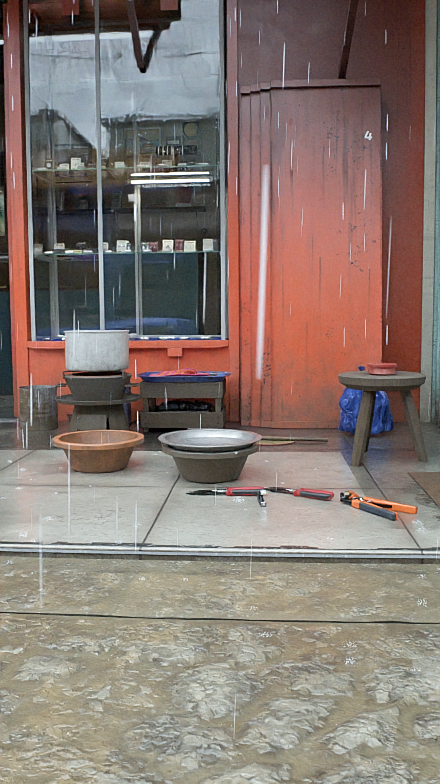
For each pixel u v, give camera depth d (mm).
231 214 3199
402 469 2238
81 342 2645
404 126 3108
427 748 809
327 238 3065
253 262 3141
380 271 3052
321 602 1227
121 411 2758
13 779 753
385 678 960
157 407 3233
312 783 746
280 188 3072
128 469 2274
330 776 756
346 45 2863
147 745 816
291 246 3078
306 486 2025
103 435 2416
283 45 3108
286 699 919
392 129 3113
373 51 3082
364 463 2337
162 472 2226
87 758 792
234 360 3270
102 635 1111
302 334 3087
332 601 1230
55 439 2244
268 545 1500
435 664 1002
